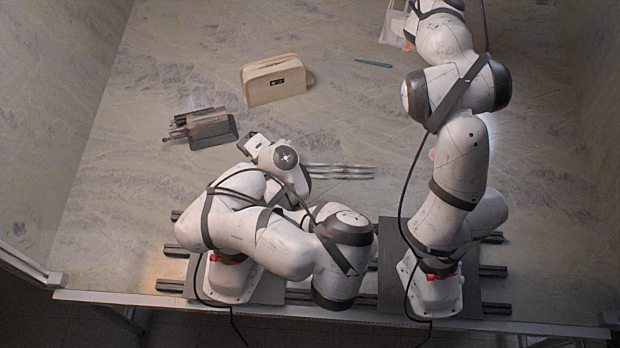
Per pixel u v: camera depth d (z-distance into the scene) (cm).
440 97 97.1
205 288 142.6
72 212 158.9
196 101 179.4
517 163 166.6
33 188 142.0
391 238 150.4
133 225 156.7
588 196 160.7
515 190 161.9
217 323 229.1
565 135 171.8
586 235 154.4
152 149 169.9
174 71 186.0
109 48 184.0
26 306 233.2
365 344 224.4
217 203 113.6
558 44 191.4
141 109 177.8
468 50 100.6
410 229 113.3
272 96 176.3
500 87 96.1
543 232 154.9
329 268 100.8
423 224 111.0
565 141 170.6
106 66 182.5
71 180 162.6
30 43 136.5
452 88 96.4
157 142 171.2
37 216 144.8
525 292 146.1
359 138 171.6
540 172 165.0
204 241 111.2
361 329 227.5
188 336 226.4
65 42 154.0
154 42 192.8
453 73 97.1
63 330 227.9
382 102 178.8
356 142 170.8
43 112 144.6
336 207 119.1
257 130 173.3
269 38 193.5
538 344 187.9
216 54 189.8
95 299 146.0
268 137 172.0
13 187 133.0
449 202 104.4
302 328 227.8
